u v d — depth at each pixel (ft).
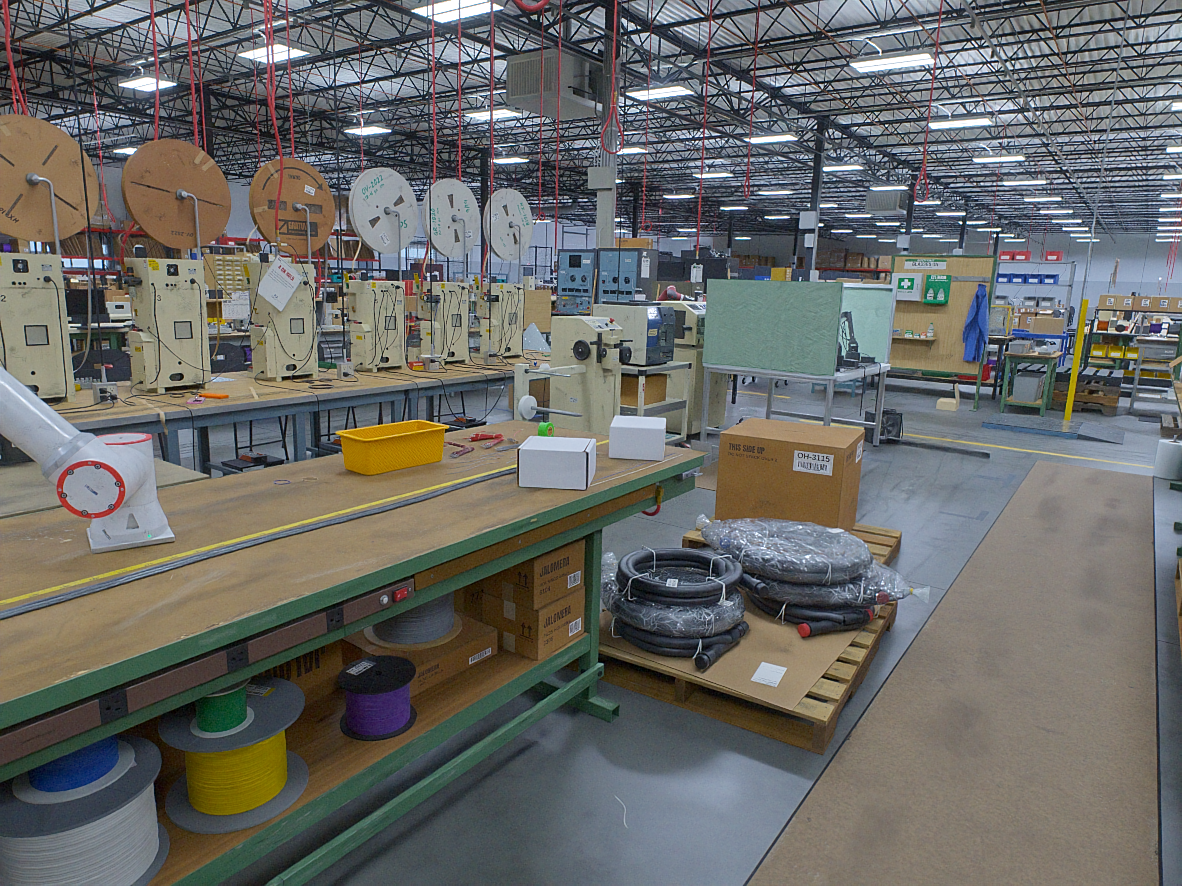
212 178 14.830
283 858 6.432
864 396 34.784
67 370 13.037
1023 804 7.373
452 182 19.809
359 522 6.080
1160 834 7.033
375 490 6.986
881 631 10.359
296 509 6.360
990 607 11.949
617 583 9.740
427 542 5.675
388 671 6.696
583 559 8.289
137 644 4.014
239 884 6.146
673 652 9.164
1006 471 21.108
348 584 4.926
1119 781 7.766
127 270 13.953
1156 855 6.752
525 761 7.823
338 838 5.896
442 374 18.318
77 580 4.800
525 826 6.897
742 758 7.983
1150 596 12.582
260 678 6.107
